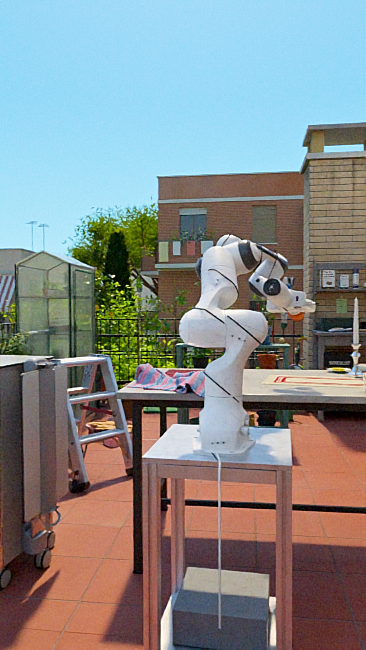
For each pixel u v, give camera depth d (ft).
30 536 6.918
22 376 6.382
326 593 6.460
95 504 9.411
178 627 4.726
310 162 17.370
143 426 15.566
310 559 7.330
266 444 4.866
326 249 17.425
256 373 8.507
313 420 16.263
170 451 4.644
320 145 17.399
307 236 17.982
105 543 7.855
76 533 8.206
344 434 14.469
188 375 7.345
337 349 17.516
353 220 17.266
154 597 4.510
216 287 4.994
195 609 4.731
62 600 6.340
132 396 6.695
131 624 5.847
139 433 6.879
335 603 6.242
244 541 7.902
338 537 8.023
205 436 4.599
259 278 6.696
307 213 18.001
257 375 8.259
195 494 9.890
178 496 5.617
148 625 4.531
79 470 10.046
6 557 6.632
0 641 5.559
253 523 8.556
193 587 5.102
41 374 6.732
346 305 17.399
